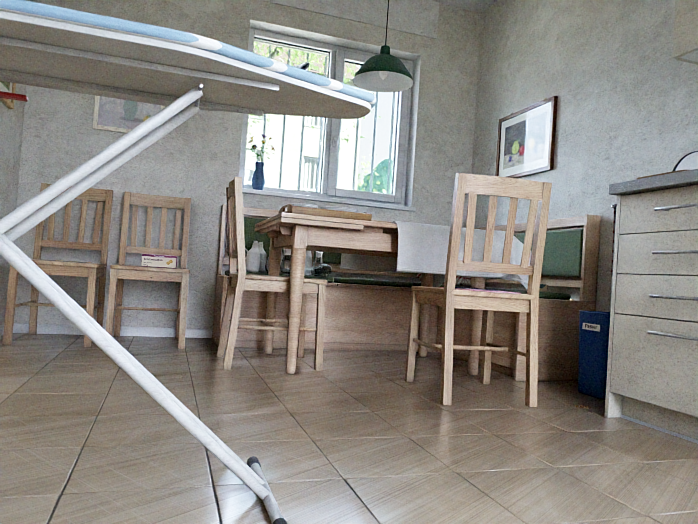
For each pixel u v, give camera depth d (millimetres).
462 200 2170
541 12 3615
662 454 1686
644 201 2035
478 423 1911
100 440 1466
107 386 2092
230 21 3737
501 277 2839
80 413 1706
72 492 1132
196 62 979
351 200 3982
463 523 1109
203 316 3685
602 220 2976
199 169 3675
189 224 3656
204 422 1699
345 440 1611
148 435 1535
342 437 1639
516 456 1568
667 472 1517
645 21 2793
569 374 2915
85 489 1151
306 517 1088
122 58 977
